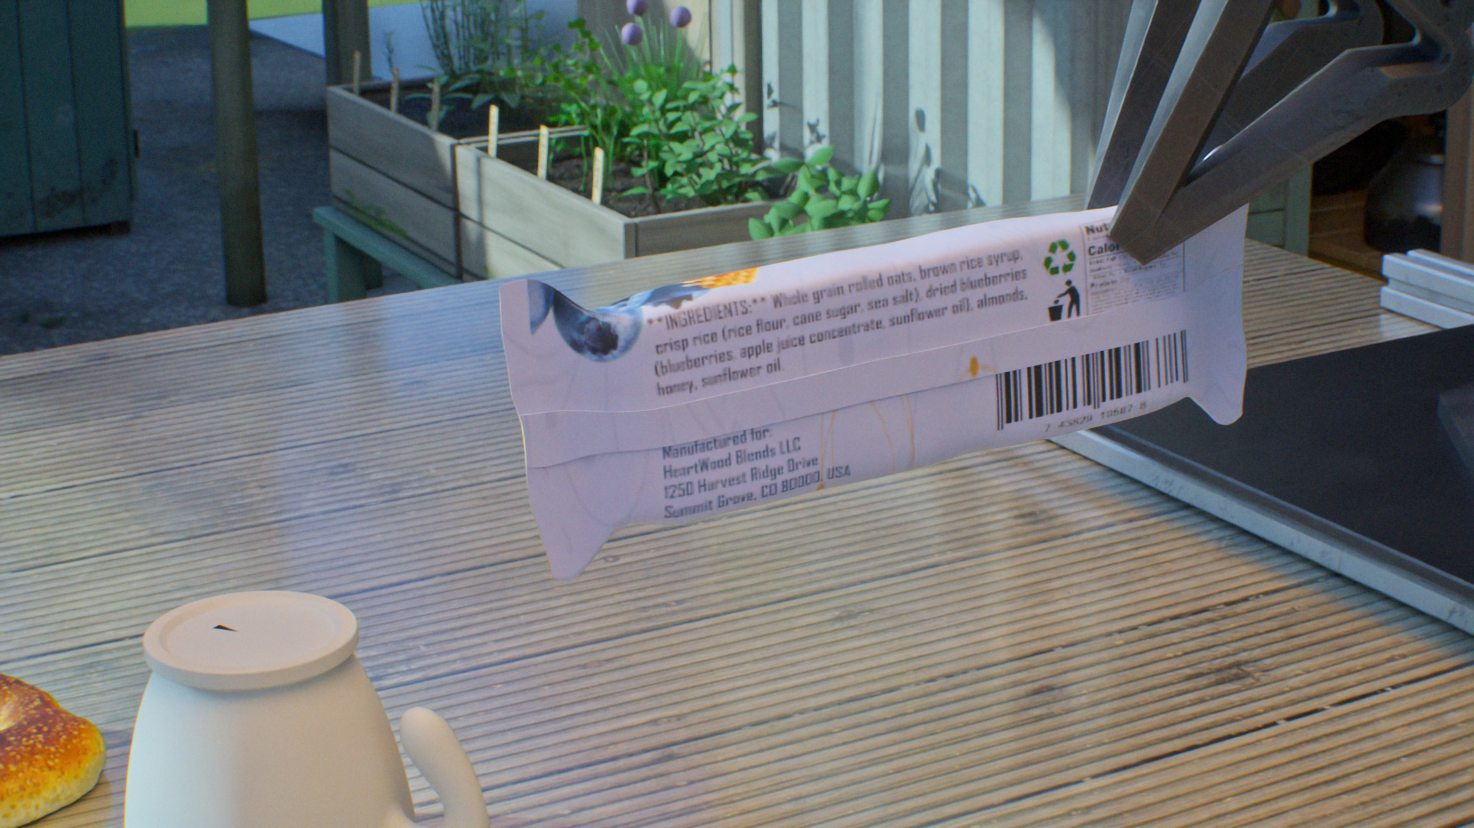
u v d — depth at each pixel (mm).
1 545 1023
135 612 951
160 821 706
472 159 3043
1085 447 1109
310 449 1139
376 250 3343
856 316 482
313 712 705
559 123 3244
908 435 495
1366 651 899
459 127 3336
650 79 3049
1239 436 1024
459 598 963
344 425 1173
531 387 471
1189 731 838
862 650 910
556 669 897
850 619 938
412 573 989
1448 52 467
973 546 1010
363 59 4646
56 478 1104
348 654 716
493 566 996
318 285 4810
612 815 786
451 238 3151
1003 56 2641
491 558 1004
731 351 475
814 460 489
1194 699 863
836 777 810
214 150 6096
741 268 1443
